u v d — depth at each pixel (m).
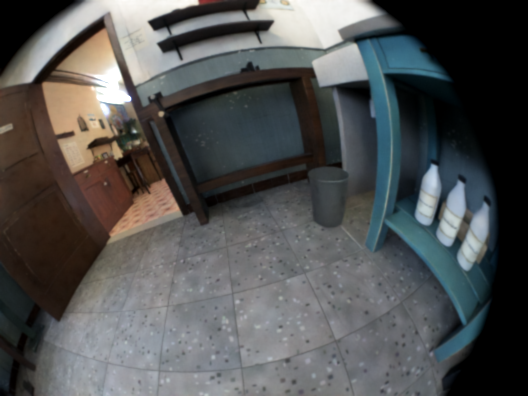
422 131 0.308
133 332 0.605
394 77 0.142
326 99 0.859
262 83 0.753
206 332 0.542
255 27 0.497
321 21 0.329
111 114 2.941
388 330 0.295
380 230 0.465
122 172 2.861
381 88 0.196
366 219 0.695
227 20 0.486
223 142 1.075
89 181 1.483
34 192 0.718
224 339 0.503
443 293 0.213
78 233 1.159
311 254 0.672
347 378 0.259
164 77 0.758
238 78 0.637
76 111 1.551
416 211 0.343
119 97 2.860
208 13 0.423
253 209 1.121
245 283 0.672
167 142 0.824
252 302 0.591
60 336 0.627
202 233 1.077
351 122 0.615
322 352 0.359
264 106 0.929
